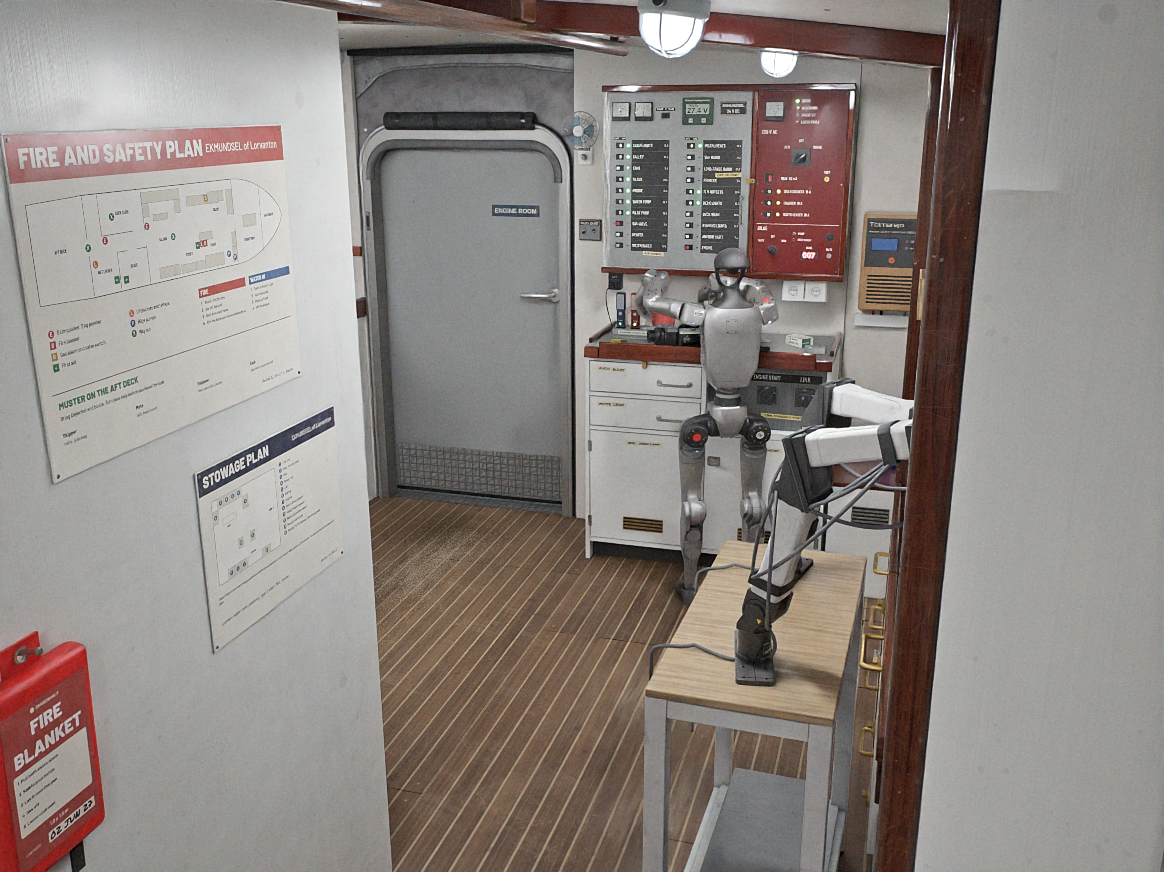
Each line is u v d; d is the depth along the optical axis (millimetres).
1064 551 837
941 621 880
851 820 2875
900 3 1450
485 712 3396
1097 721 866
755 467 4034
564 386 4833
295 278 1882
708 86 4123
